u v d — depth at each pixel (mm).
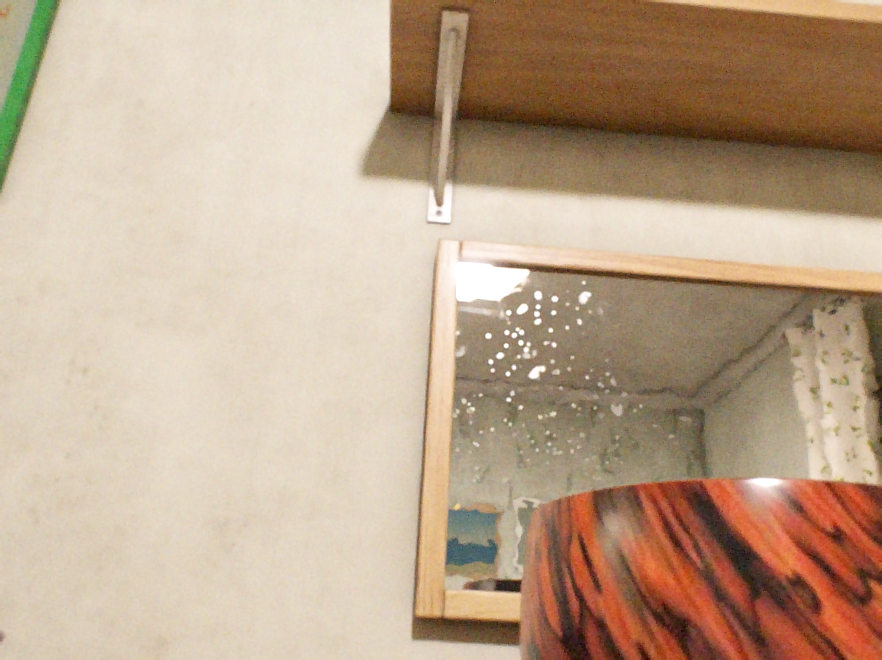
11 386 681
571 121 820
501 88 778
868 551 315
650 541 336
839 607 304
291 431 685
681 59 730
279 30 852
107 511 648
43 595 620
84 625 614
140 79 814
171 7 853
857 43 702
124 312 715
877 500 327
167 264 737
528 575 401
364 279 746
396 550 654
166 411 683
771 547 316
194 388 693
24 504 645
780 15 677
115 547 637
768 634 302
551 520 389
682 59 730
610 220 792
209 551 642
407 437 691
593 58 734
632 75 753
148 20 844
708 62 732
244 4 862
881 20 680
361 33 859
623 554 341
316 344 718
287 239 756
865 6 684
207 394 692
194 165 780
